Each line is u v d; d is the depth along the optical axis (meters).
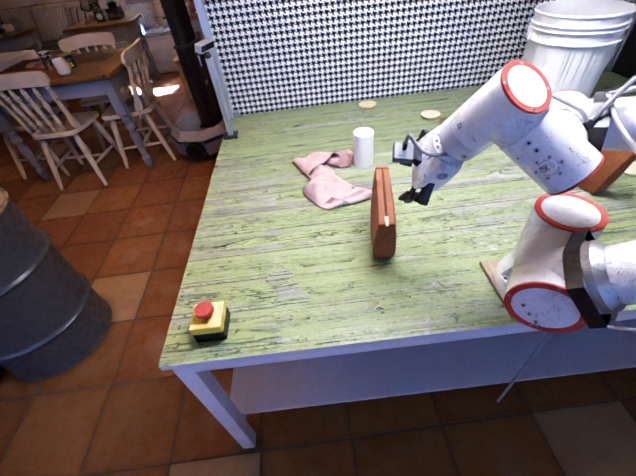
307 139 1.386
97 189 2.614
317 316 0.755
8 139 2.626
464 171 1.115
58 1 4.472
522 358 1.113
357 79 1.566
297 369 1.156
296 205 1.063
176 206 2.344
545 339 0.702
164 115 2.877
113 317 1.685
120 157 2.978
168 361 0.707
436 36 1.467
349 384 1.103
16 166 3.037
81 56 2.667
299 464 1.150
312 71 1.525
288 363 1.175
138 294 1.782
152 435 1.262
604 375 1.270
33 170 2.948
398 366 1.132
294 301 0.791
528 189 1.015
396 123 1.418
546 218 0.600
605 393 1.225
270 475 1.135
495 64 1.570
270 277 0.852
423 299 0.762
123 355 1.522
